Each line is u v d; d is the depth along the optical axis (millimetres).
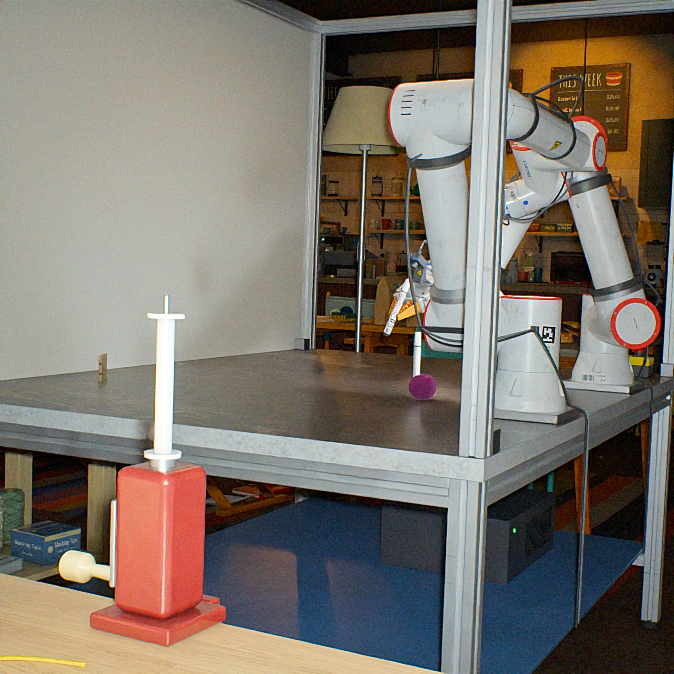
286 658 722
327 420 1952
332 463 1715
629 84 9099
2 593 838
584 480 2049
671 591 3497
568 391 2575
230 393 2304
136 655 717
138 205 2794
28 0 2397
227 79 3128
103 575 795
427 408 2169
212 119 3072
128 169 2748
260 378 2627
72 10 2526
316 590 2583
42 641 737
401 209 10155
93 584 2567
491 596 2583
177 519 750
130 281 2783
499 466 1670
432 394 2295
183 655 720
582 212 2474
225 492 4776
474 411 1615
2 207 2366
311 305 3586
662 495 3088
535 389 2044
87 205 2616
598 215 2463
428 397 2295
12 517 3011
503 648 2227
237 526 3185
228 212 3175
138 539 752
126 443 1906
